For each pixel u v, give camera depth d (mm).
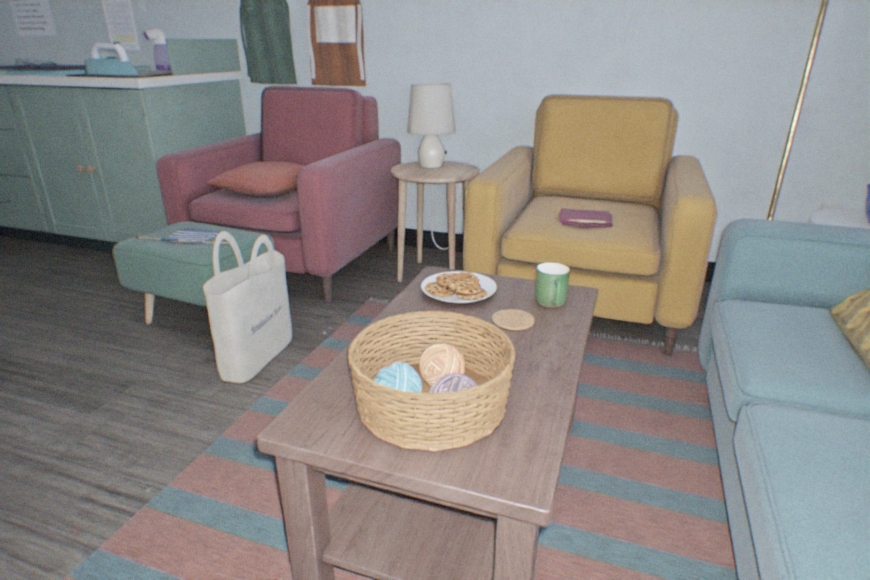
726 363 1254
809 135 2326
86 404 1781
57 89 2649
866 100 2218
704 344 1660
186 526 1328
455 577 1040
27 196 3005
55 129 2758
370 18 2744
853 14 2131
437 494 865
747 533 1018
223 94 2989
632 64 2442
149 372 1952
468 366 1147
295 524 1045
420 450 927
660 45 2380
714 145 2457
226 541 1288
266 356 1979
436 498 925
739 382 1159
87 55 3396
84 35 3347
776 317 1390
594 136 2320
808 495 842
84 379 1912
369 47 2800
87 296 2532
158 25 3153
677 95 2430
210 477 1476
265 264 2080
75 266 2868
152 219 2772
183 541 1288
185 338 2175
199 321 2306
